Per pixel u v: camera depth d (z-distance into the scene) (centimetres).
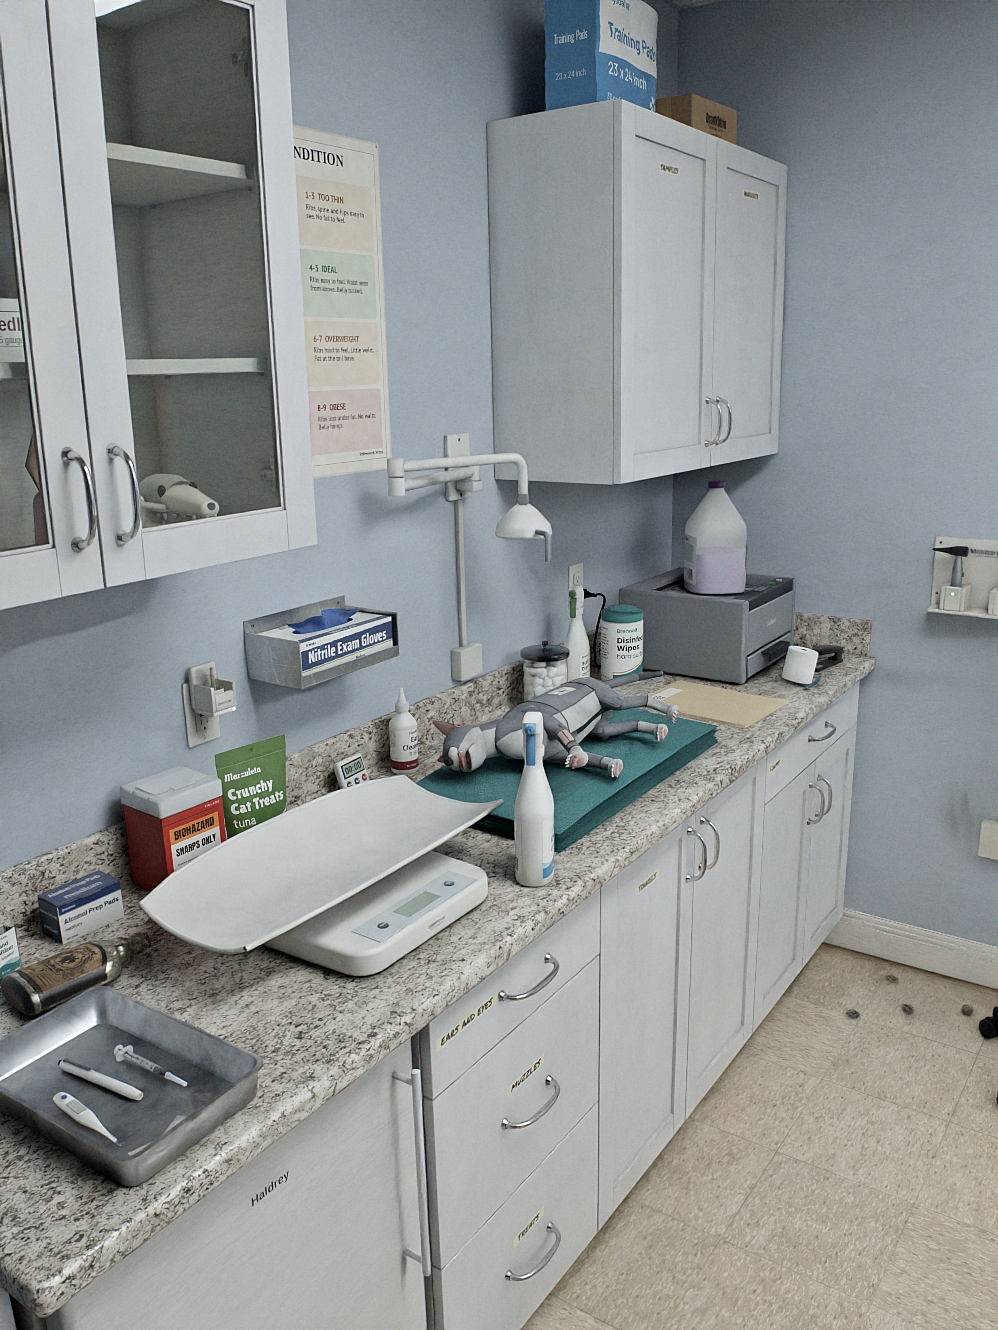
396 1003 137.2
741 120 282.9
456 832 161.6
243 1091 116.5
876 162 266.0
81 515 121.7
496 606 251.2
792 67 272.2
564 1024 177.1
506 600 254.3
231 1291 121.4
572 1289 200.9
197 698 177.5
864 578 292.2
